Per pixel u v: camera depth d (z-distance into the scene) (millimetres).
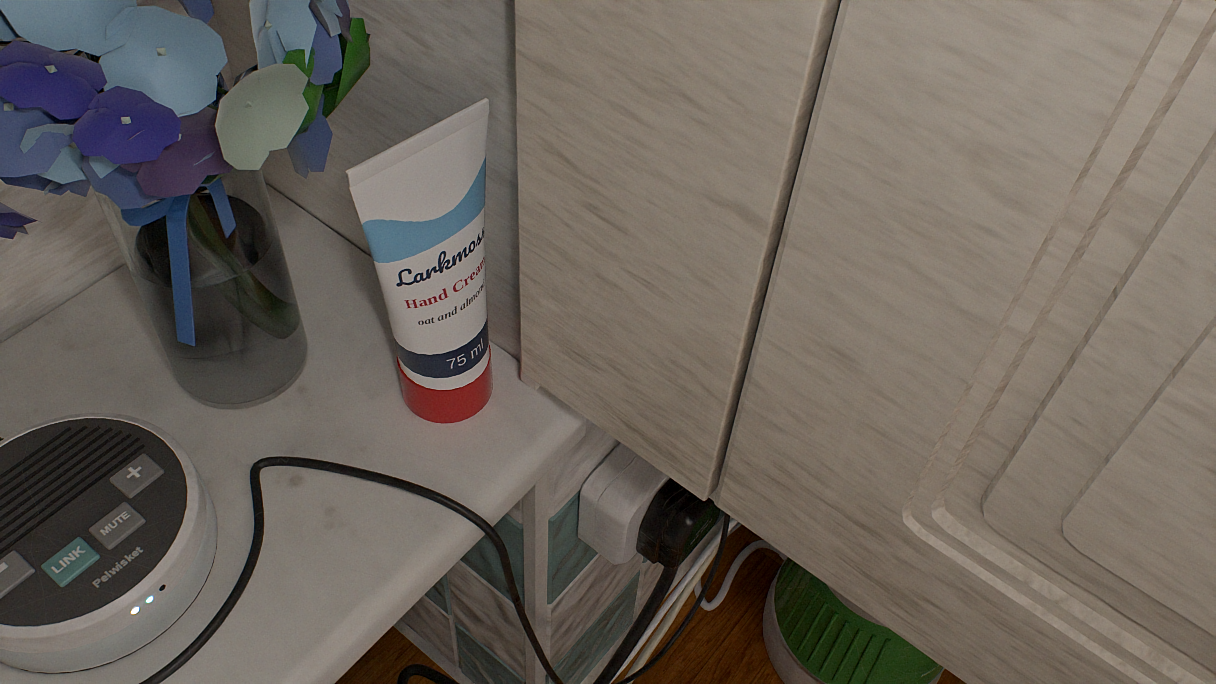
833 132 244
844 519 335
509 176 376
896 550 327
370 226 347
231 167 273
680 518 558
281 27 263
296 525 401
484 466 421
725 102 260
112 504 367
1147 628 283
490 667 742
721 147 270
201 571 376
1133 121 201
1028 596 304
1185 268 213
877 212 250
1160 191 210
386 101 399
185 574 366
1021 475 278
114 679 364
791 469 337
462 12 338
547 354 393
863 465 312
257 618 379
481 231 383
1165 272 216
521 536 558
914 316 263
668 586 632
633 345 352
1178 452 237
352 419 431
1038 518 282
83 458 376
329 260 482
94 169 260
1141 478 248
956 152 226
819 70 244
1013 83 209
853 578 352
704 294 311
